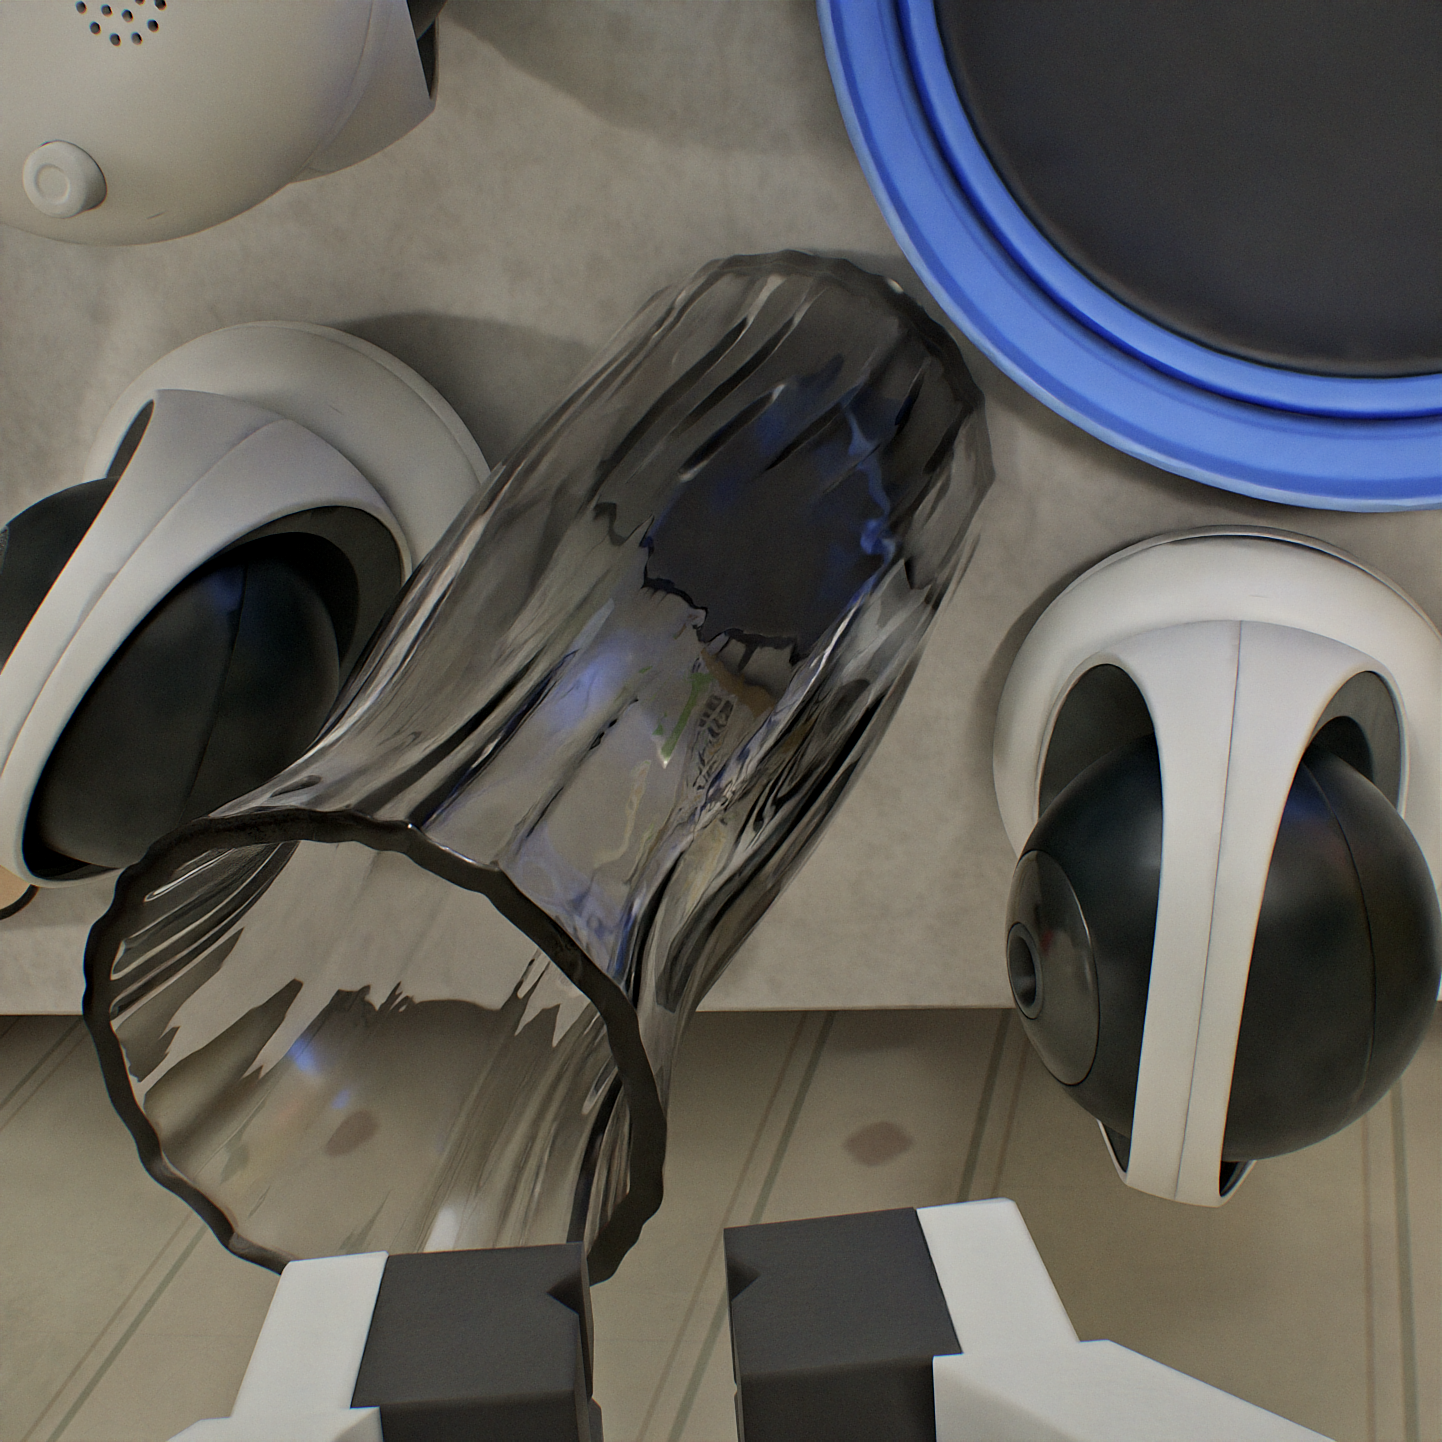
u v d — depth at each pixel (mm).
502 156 372
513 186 374
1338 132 325
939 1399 80
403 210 382
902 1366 81
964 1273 87
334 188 384
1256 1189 384
